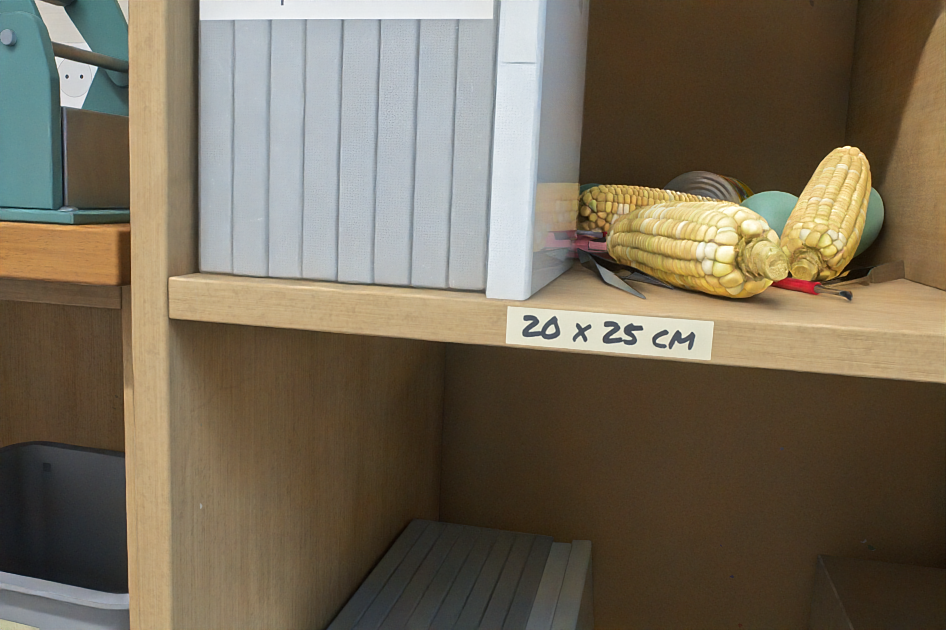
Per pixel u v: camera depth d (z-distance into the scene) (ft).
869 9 2.431
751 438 2.852
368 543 2.329
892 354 1.049
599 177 2.842
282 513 1.742
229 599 1.537
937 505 2.749
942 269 1.657
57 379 3.474
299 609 1.872
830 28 2.620
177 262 1.285
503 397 3.025
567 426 2.988
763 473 2.860
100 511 2.889
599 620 3.064
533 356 2.980
